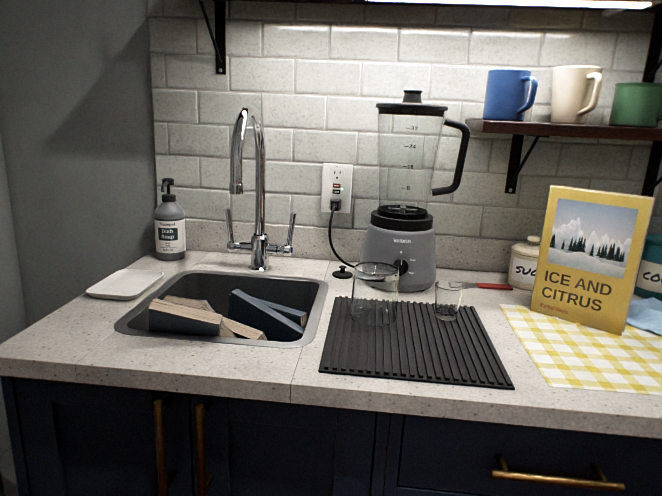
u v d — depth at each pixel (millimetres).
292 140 1153
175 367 685
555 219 884
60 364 684
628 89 926
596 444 667
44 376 692
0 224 1245
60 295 1333
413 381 677
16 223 1288
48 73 1173
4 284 1273
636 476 674
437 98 1095
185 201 1217
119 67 1153
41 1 1130
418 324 843
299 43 1092
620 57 1037
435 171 1139
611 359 765
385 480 713
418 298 985
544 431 669
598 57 1041
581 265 869
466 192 1144
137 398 719
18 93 1193
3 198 1249
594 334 853
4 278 1271
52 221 1276
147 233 1259
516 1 882
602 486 634
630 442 661
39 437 756
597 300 862
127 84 1162
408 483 713
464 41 1058
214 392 672
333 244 1198
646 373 727
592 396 660
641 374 723
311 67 1103
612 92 1057
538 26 1036
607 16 1008
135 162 1211
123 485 776
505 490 700
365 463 711
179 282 1031
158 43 1121
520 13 1033
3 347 717
